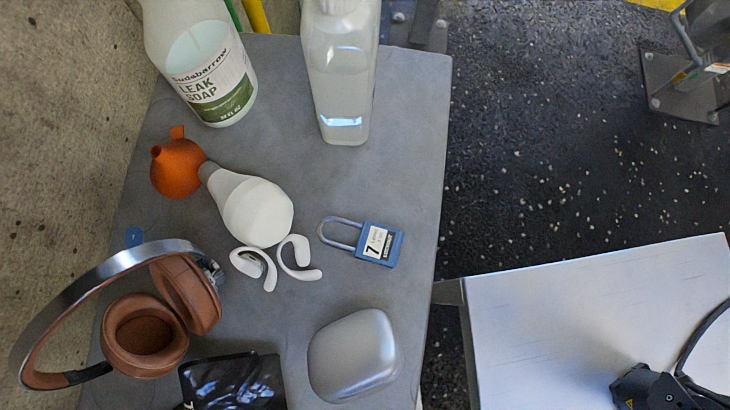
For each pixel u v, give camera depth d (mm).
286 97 430
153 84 429
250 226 329
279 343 369
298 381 361
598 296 385
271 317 375
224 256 387
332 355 320
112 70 345
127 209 394
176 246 260
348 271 388
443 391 1177
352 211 402
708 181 1382
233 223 335
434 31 1469
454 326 1226
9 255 256
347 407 357
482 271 1270
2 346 259
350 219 400
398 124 426
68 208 315
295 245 365
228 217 338
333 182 408
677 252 399
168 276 299
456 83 1429
